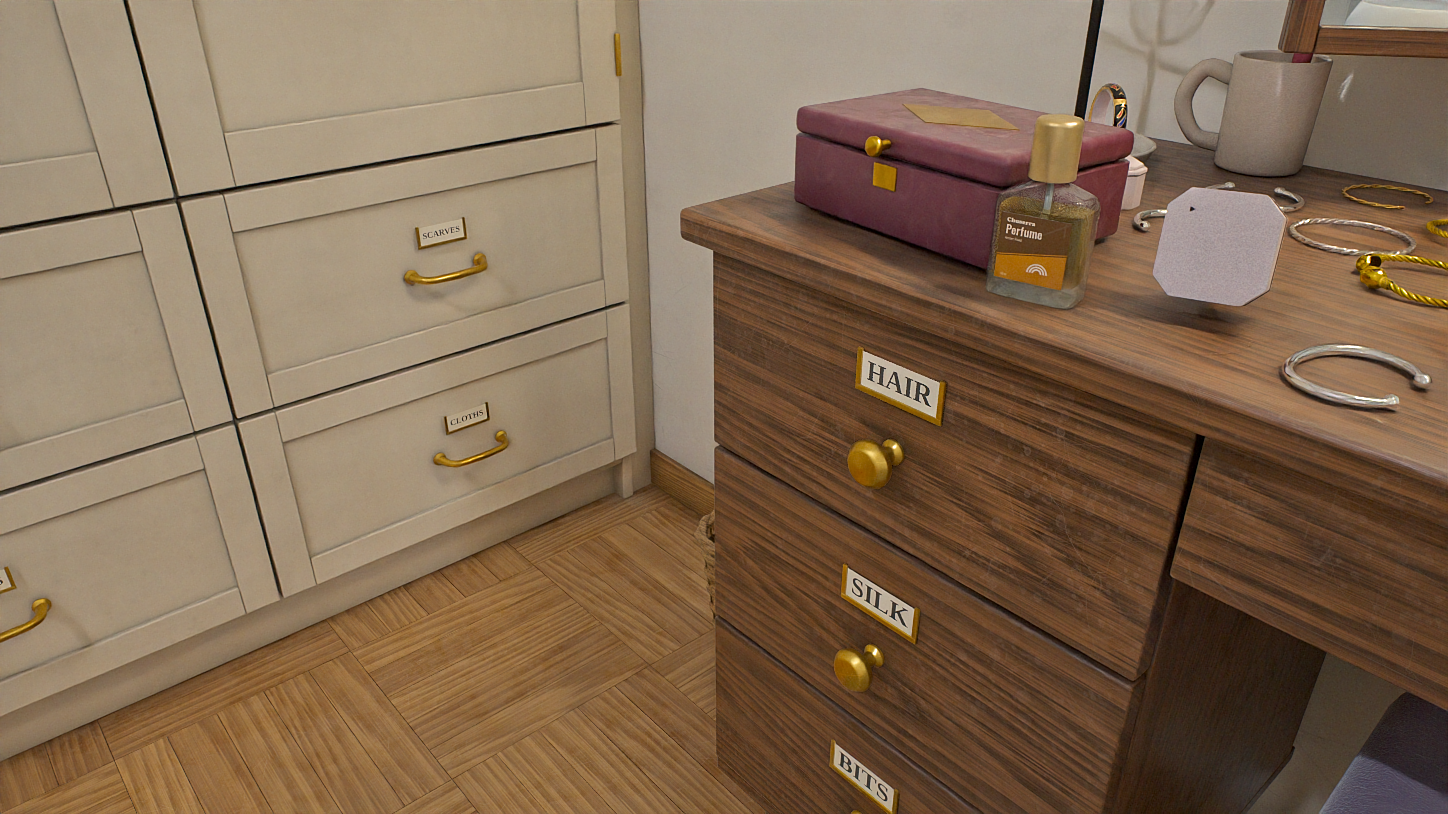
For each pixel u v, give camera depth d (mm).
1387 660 451
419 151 1253
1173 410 471
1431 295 560
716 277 737
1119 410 516
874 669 739
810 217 692
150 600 1235
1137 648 554
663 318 1622
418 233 1289
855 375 657
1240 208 500
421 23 1204
